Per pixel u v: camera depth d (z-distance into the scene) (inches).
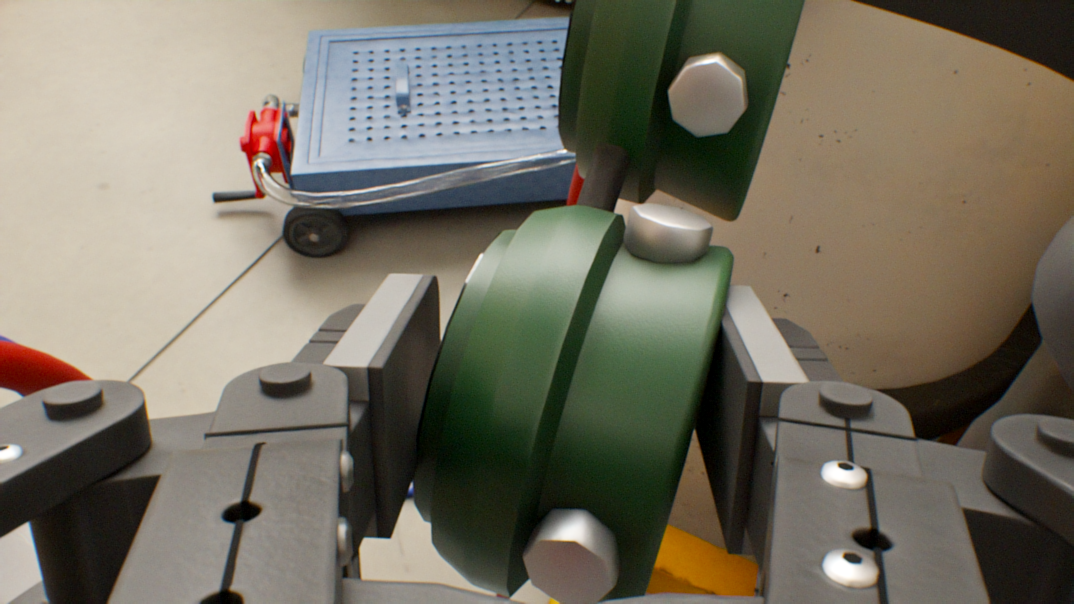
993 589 2.92
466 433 4.03
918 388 16.88
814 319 15.55
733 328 4.03
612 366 4.02
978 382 17.08
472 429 4.01
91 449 2.83
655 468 3.87
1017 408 27.28
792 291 15.27
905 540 2.02
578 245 4.31
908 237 13.70
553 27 75.73
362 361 3.56
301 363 3.28
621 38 4.88
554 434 4.03
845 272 14.53
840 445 2.87
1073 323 5.83
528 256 4.28
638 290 4.25
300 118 65.76
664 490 3.86
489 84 69.70
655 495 3.87
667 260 4.42
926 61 11.66
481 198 65.16
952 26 7.15
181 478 2.22
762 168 13.85
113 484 2.92
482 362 4.04
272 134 63.57
